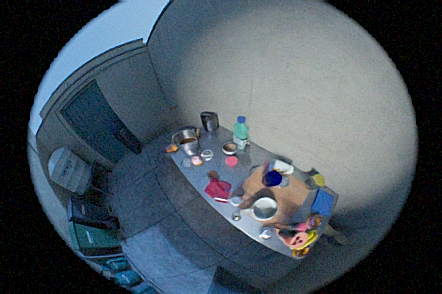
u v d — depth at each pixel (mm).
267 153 575
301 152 408
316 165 363
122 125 1361
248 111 513
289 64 193
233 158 527
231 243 618
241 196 404
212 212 948
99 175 1144
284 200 353
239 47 243
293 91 264
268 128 490
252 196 397
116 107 1045
